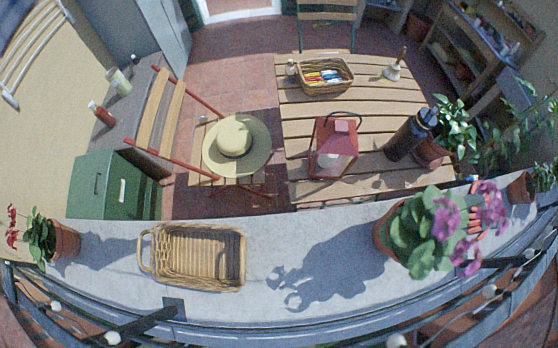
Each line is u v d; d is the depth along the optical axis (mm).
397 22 1765
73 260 451
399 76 700
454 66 1502
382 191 557
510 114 915
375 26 1963
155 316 324
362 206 509
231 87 1609
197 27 1952
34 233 266
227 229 434
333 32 1875
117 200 815
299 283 451
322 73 695
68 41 570
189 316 420
